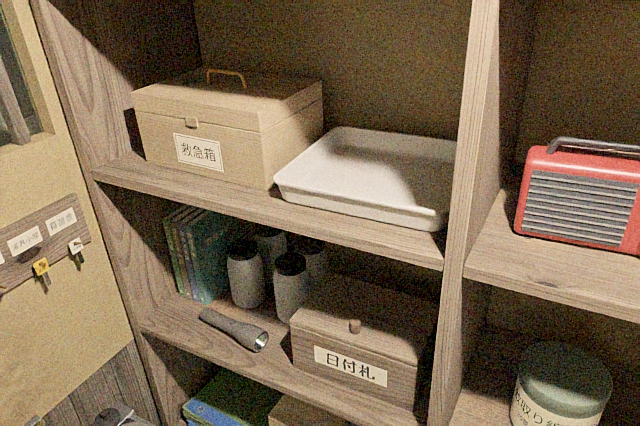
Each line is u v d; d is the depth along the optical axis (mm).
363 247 670
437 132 905
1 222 805
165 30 976
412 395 839
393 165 848
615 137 768
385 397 874
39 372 928
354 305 925
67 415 1008
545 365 772
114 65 890
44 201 864
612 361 939
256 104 761
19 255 832
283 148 808
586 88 756
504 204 727
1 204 799
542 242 640
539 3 711
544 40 753
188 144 834
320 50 940
